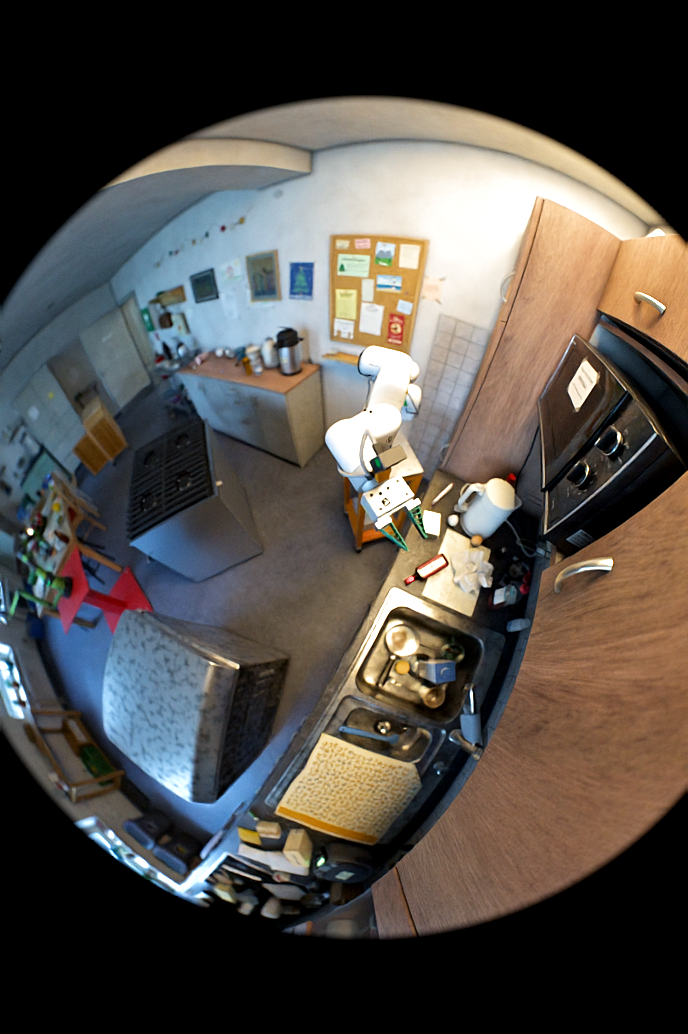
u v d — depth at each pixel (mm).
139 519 984
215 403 1954
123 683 495
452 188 317
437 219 521
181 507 1040
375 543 1938
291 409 1658
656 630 91
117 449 2165
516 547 935
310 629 1588
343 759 529
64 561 899
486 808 118
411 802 432
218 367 1708
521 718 203
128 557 1663
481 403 742
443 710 696
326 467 2278
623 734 61
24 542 444
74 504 1384
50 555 805
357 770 508
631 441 170
